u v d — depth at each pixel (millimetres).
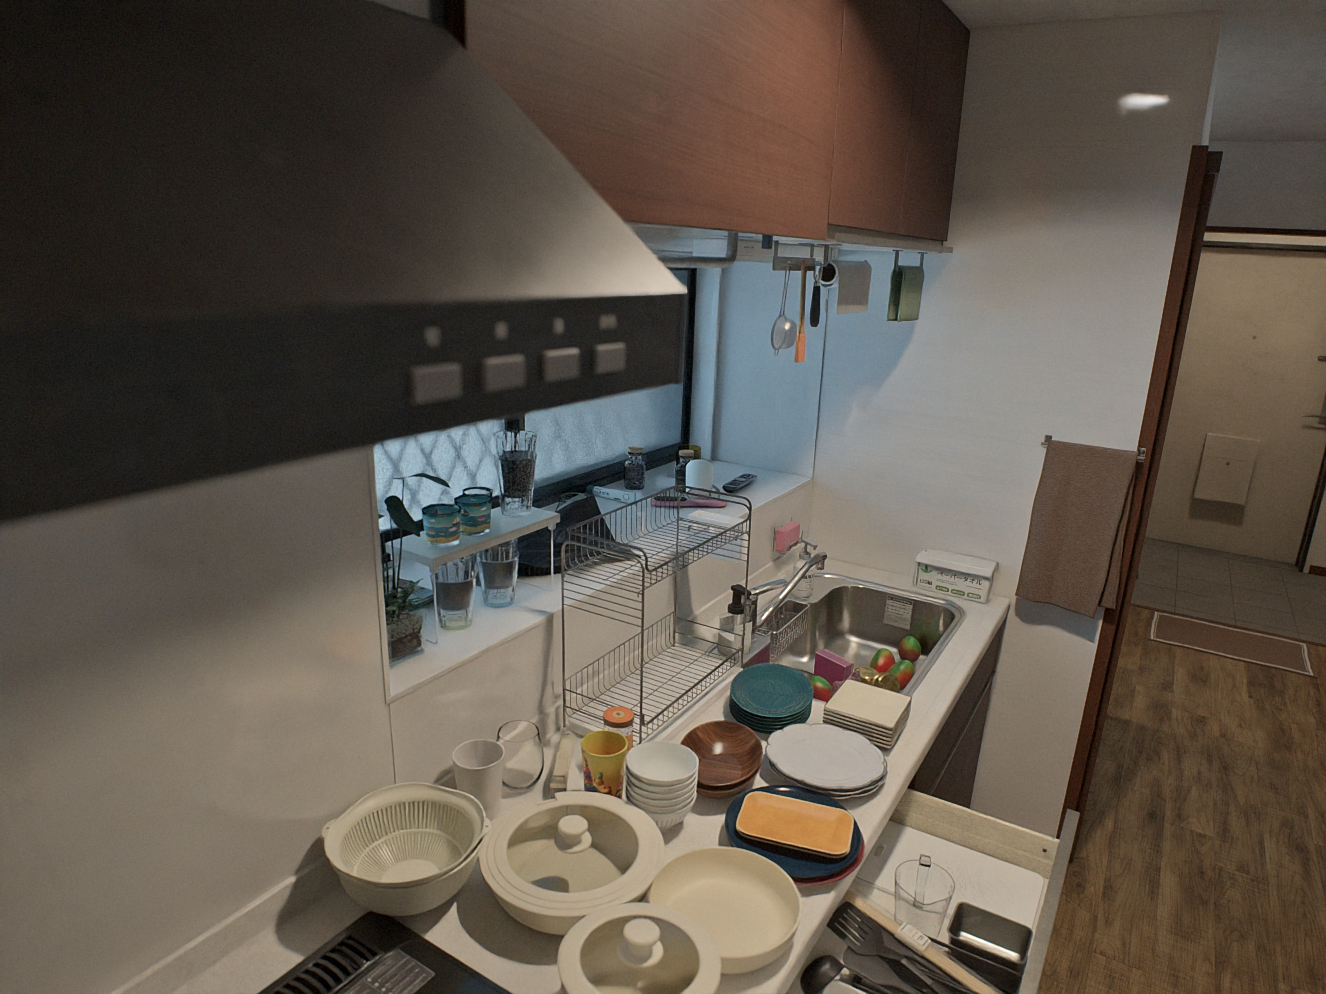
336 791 1229
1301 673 3861
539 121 851
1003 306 2270
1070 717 2423
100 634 899
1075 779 2454
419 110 599
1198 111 1934
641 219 1036
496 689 1509
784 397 2676
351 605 1193
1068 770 2461
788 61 1292
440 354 464
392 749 1314
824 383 2597
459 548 1453
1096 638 2335
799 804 1412
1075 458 2200
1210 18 1878
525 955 1136
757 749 1549
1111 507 2180
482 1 758
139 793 967
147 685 954
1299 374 5123
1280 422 5235
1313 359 5066
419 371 449
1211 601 4718
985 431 2371
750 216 1278
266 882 1147
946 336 2369
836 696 1733
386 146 534
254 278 378
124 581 912
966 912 1434
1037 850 1579
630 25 947
